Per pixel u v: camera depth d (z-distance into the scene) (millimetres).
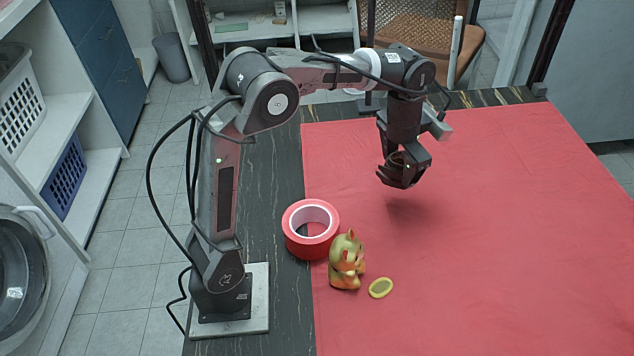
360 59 550
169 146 2235
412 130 675
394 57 565
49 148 1608
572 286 708
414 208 850
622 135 1882
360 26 1769
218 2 2759
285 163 969
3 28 1309
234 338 676
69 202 1831
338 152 984
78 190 1919
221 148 478
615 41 1533
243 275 619
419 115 660
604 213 814
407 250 778
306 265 768
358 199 875
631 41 1538
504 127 1016
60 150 1605
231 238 583
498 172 909
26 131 1688
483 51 2765
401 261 762
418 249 778
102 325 1519
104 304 1580
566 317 670
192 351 665
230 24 2658
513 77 1611
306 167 954
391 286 720
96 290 1626
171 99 2558
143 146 2247
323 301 714
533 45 1517
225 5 2777
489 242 781
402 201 865
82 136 2062
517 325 665
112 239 1802
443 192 876
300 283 742
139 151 2218
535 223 806
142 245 1771
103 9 2017
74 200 1875
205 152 490
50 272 1362
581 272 726
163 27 2851
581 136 1866
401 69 571
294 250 768
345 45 2925
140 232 1822
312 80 492
